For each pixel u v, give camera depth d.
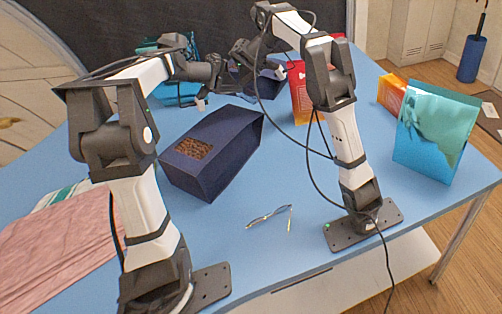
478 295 1.204
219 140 0.735
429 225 1.504
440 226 1.495
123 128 0.387
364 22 1.776
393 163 0.812
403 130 0.717
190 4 1.181
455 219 1.526
